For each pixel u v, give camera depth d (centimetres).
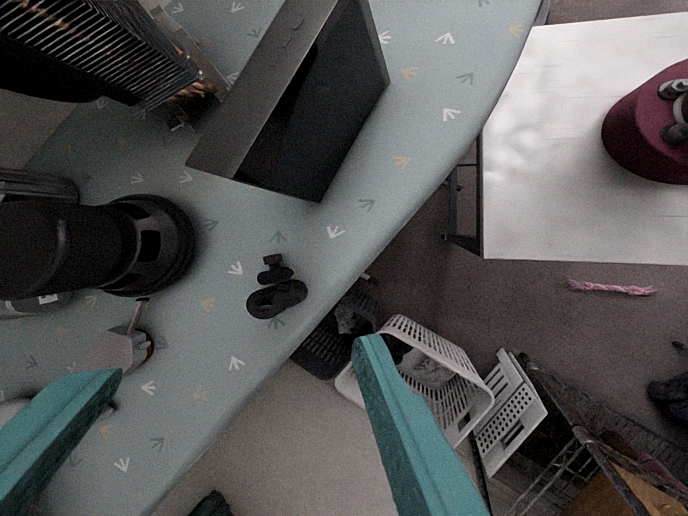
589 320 88.4
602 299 88.6
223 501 37.7
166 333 16.9
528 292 92.3
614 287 86.0
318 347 86.6
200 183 17.9
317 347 86.4
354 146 16.5
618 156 25.1
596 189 25.8
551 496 75.0
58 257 11.3
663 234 24.4
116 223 13.8
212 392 16.0
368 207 15.9
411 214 16.4
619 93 26.6
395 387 7.7
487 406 68.1
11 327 18.9
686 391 74.3
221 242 17.1
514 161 27.3
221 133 8.8
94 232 12.6
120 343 15.8
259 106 9.0
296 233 16.4
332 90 11.5
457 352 86.7
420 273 98.8
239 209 17.2
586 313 88.8
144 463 16.1
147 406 16.5
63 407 5.2
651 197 25.0
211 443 16.9
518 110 27.9
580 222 25.7
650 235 24.6
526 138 27.4
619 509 44.8
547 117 27.4
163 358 16.7
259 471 48.9
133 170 18.9
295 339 15.8
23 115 20.5
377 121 16.5
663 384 81.3
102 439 16.7
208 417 15.8
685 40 26.2
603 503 47.2
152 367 16.8
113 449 16.5
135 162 19.0
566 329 89.1
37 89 11.6
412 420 6.7
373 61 13.5
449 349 85.6
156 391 16.5
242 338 16.1
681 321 84.4
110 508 16.1
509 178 27.2
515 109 28.0
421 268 99.0
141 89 13.5
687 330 83.9
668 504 43.3
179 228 16.2
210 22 19.5
